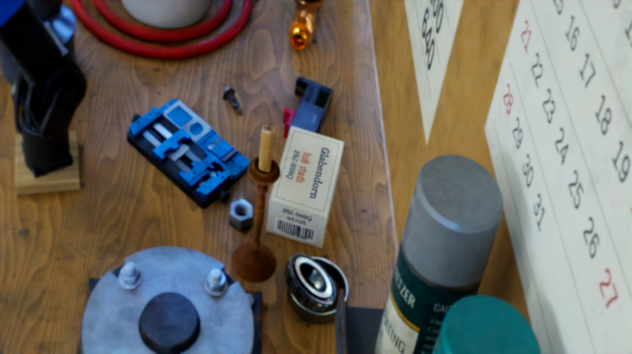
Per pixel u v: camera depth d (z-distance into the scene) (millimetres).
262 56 1409
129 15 1424
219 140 1252
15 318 1033
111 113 1275
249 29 1449
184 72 1356
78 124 1250
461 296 635
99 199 1168
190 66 1367
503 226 681
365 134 1328
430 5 958
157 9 1394
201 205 1181
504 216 680
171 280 961
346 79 1404
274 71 1390
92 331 905
